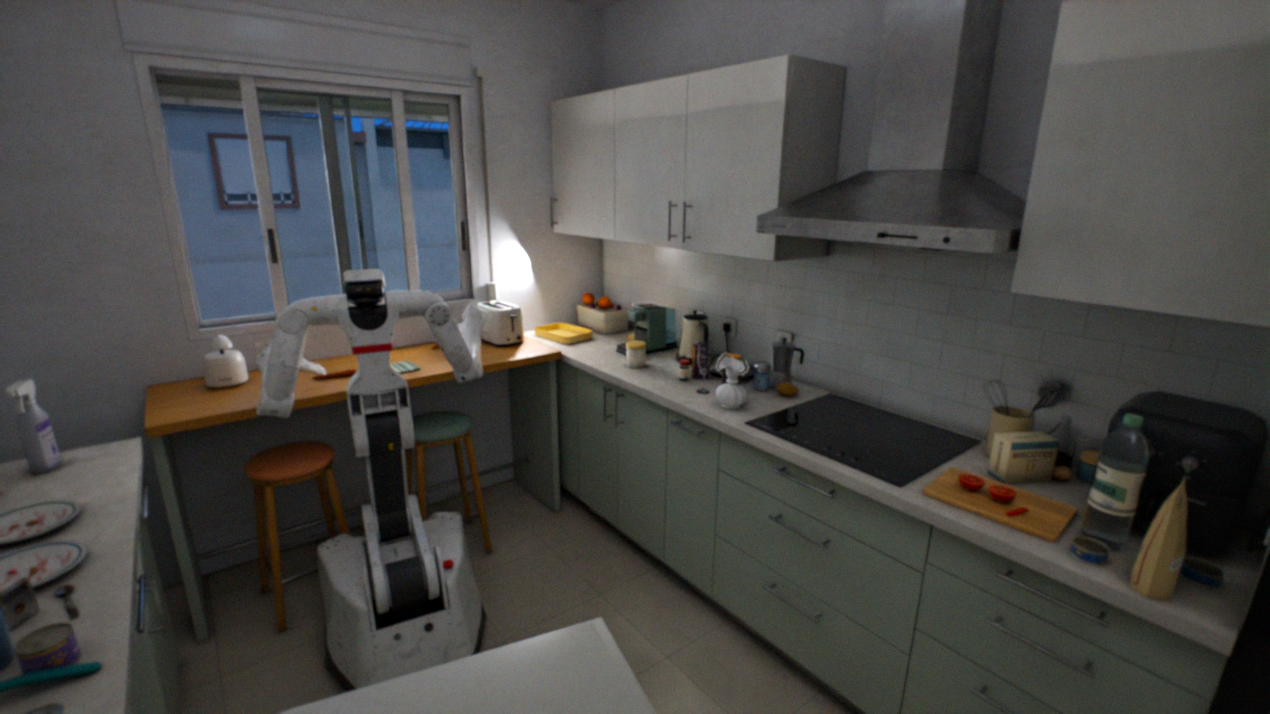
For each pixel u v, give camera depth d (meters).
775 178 2.125
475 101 2.969
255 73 2.398
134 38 2.151
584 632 1.319
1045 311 1.816
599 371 2.736
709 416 2.193
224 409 2.160
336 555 2.215
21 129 2.034
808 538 1.908
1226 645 1.128
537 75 3.136
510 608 2.498
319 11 2.487
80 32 2.069
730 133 2.255
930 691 1.697
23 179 2.064
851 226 1.787
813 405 2.290
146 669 1.471
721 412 2.230
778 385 2.407
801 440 1.976
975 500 1.585
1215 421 1.355
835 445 1.940
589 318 3.463
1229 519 1.307
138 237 2.291
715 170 2.346
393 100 2.749
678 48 2.863
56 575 1.241
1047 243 1.497
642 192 2.721
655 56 2.997
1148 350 1.633
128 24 2.133
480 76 2.919
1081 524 1.503
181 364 2.465
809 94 2.109
